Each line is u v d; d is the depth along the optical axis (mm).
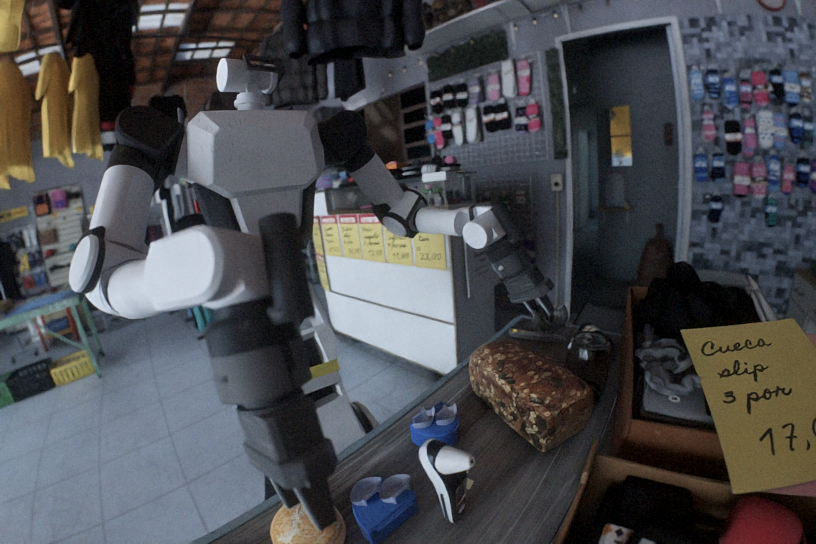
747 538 128
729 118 1242
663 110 2323
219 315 239
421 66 2582
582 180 6073
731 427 234
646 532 188
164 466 1094
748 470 181
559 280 2276
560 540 207
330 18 939
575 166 5750
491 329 1824
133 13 809
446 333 1570
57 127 1093
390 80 2857
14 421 1066
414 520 374
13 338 2471
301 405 244
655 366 373
